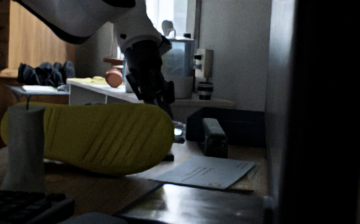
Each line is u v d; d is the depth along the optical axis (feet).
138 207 2.326
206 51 8.075
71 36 4.238
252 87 7.289
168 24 8.310
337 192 0.556
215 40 8.083
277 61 0.972
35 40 11.597
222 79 7.915
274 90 1.016
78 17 4.133
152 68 4.213
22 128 2.404
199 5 8.423
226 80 7.825
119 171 2.916
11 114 2.425
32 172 2.439
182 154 3.670
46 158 3.008
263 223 0.722
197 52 8.253
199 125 4.173
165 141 2.965
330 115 0.550
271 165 0.912
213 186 2.743
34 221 1.966
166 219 2.191
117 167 2.908
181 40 7.203
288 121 0.569
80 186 2.723
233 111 4.937
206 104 7.293
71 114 3.019
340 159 0.553
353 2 0.537
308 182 0.559
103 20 4.171
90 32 4.258
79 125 2.995
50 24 4.193
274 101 0.967
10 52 11.416
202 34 8.403
